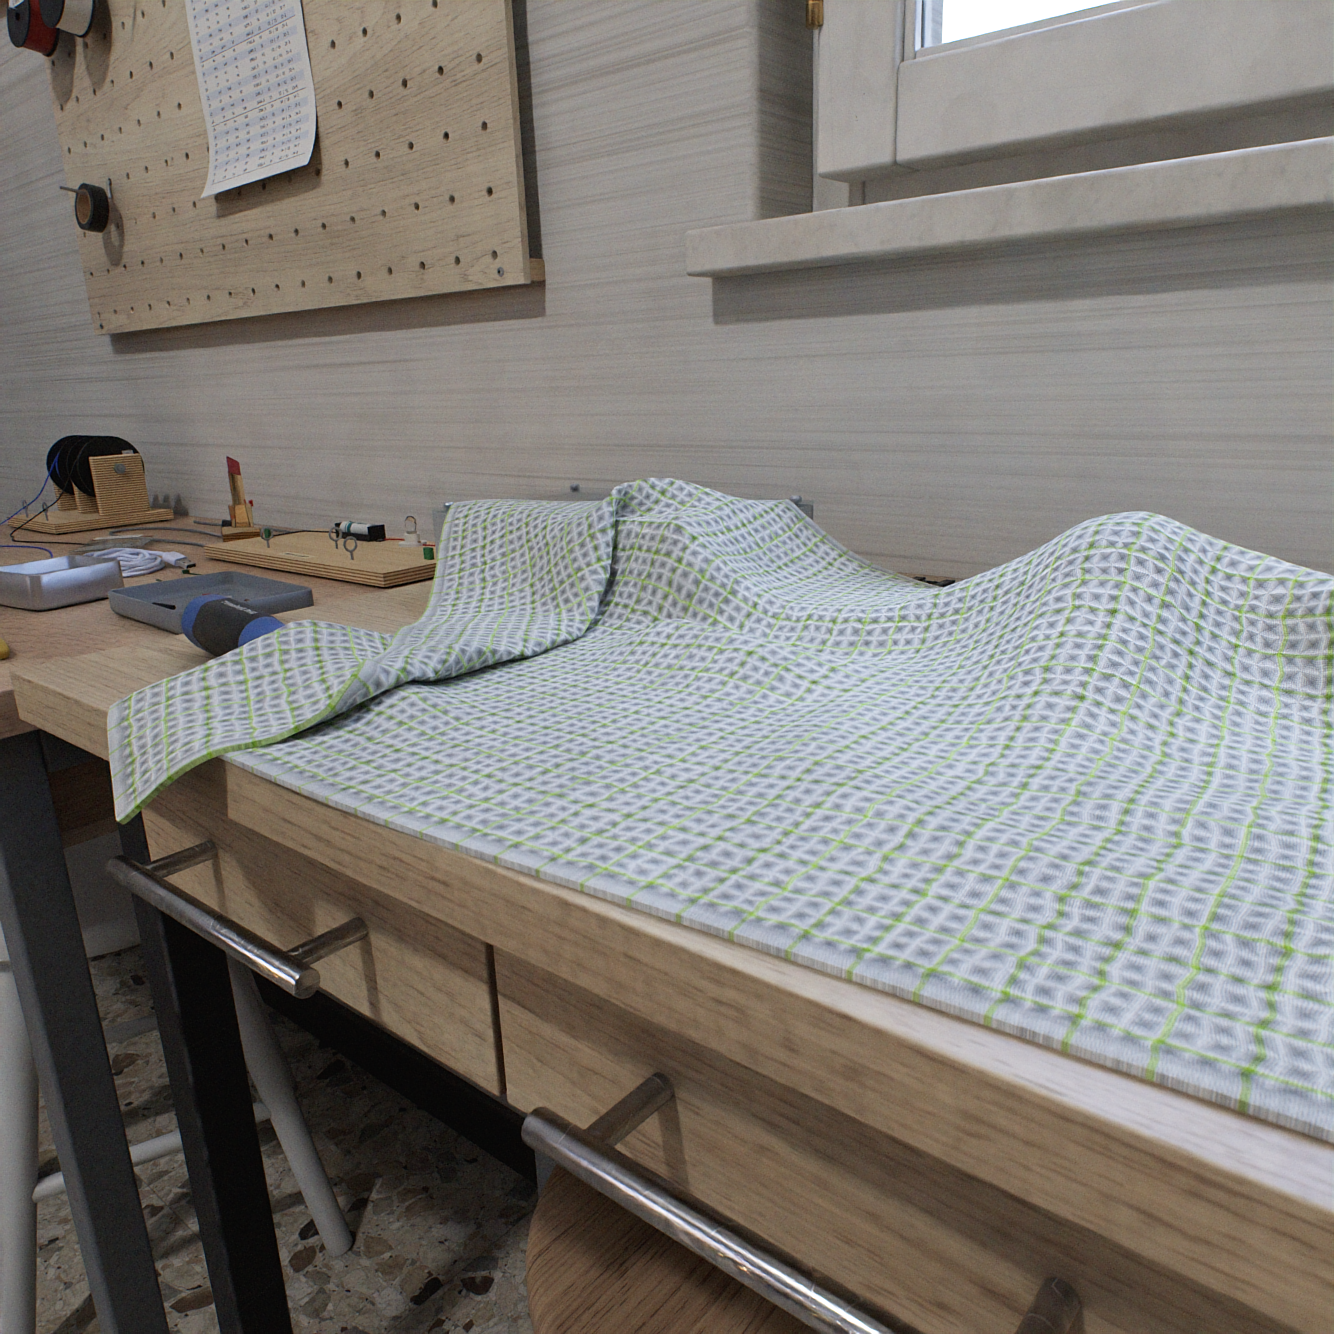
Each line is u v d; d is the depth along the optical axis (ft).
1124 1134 0.644
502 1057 1.294
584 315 2.832
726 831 1.055
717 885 0.945
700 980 0.860
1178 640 1.340
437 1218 3.849
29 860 2.073
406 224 3.082
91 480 4.208
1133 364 1.977
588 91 2.644
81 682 1.723
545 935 0.984
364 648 1.653
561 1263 1.863
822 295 2.360
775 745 1.271
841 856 0.991
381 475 3.603
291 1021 5.079
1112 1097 0.669
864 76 2.270
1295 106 1.871
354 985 1.479
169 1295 3.562
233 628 1.724
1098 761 1.170
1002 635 1.471
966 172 2.329
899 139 2.254
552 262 2.861
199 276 3.897
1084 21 1.975
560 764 1.250
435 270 3.049
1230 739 1.215
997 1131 0.705
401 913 1.346
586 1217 1.965
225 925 1.402
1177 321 1.911
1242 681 1.307
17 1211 3.184
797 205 2.546
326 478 3.826
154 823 1.819
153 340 4.418
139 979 5.490
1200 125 1.998
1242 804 1.051
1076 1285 0.814
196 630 1.794
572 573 1.905
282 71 3.279
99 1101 2.259
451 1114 4.284
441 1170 4.083
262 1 3.255
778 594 1.838
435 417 3.341
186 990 1.976
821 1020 0.784
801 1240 1.005
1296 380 1.814
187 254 3.915
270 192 3.481
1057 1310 0.795
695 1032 0.879
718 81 2.399
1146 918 0.852
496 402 3.140
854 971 0.802
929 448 2.282
